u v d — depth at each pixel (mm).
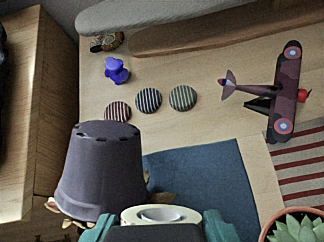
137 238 81
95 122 346
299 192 377
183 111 469
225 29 503
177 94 468
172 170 431
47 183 439
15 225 543
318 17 469
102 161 294
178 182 421
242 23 500
